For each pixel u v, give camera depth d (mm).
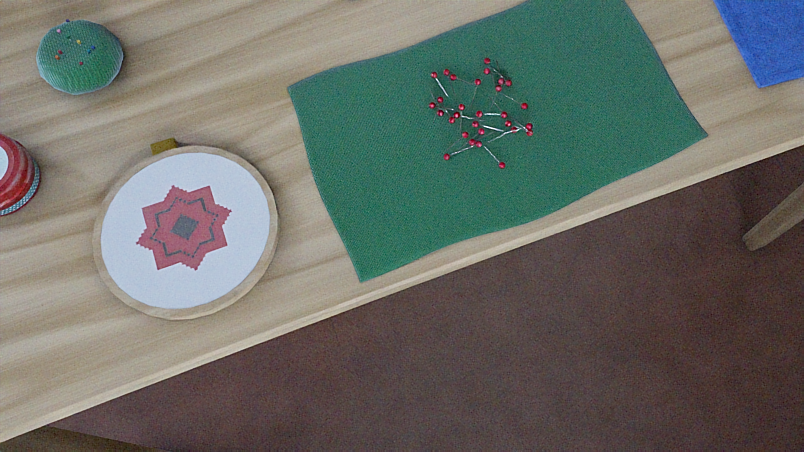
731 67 734
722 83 728
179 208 694
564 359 1410
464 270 1481
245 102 744
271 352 1438
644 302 1443
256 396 1410
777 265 1459
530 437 1363
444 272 685
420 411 1387
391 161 713
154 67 763
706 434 1354
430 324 1444
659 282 1456
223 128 734
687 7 761
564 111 724
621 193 692
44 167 727
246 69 758
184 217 690
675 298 1443
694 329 1421
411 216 691
